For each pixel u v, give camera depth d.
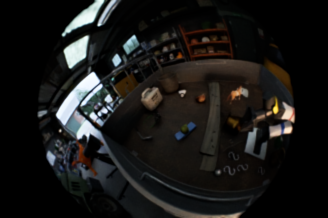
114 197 0.454
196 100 0.766
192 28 1.185
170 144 0.535
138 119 0.901
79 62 1.370
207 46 1.362
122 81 2.171
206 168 0.302
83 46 0.828
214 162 0.306
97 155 0.513
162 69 1.165
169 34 1.437
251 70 0.437
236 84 0.671
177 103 0.849
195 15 0.768
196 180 0.284
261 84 0.376
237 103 0.509
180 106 0.795
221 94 0.676
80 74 2.300
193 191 0.191
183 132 0.498
